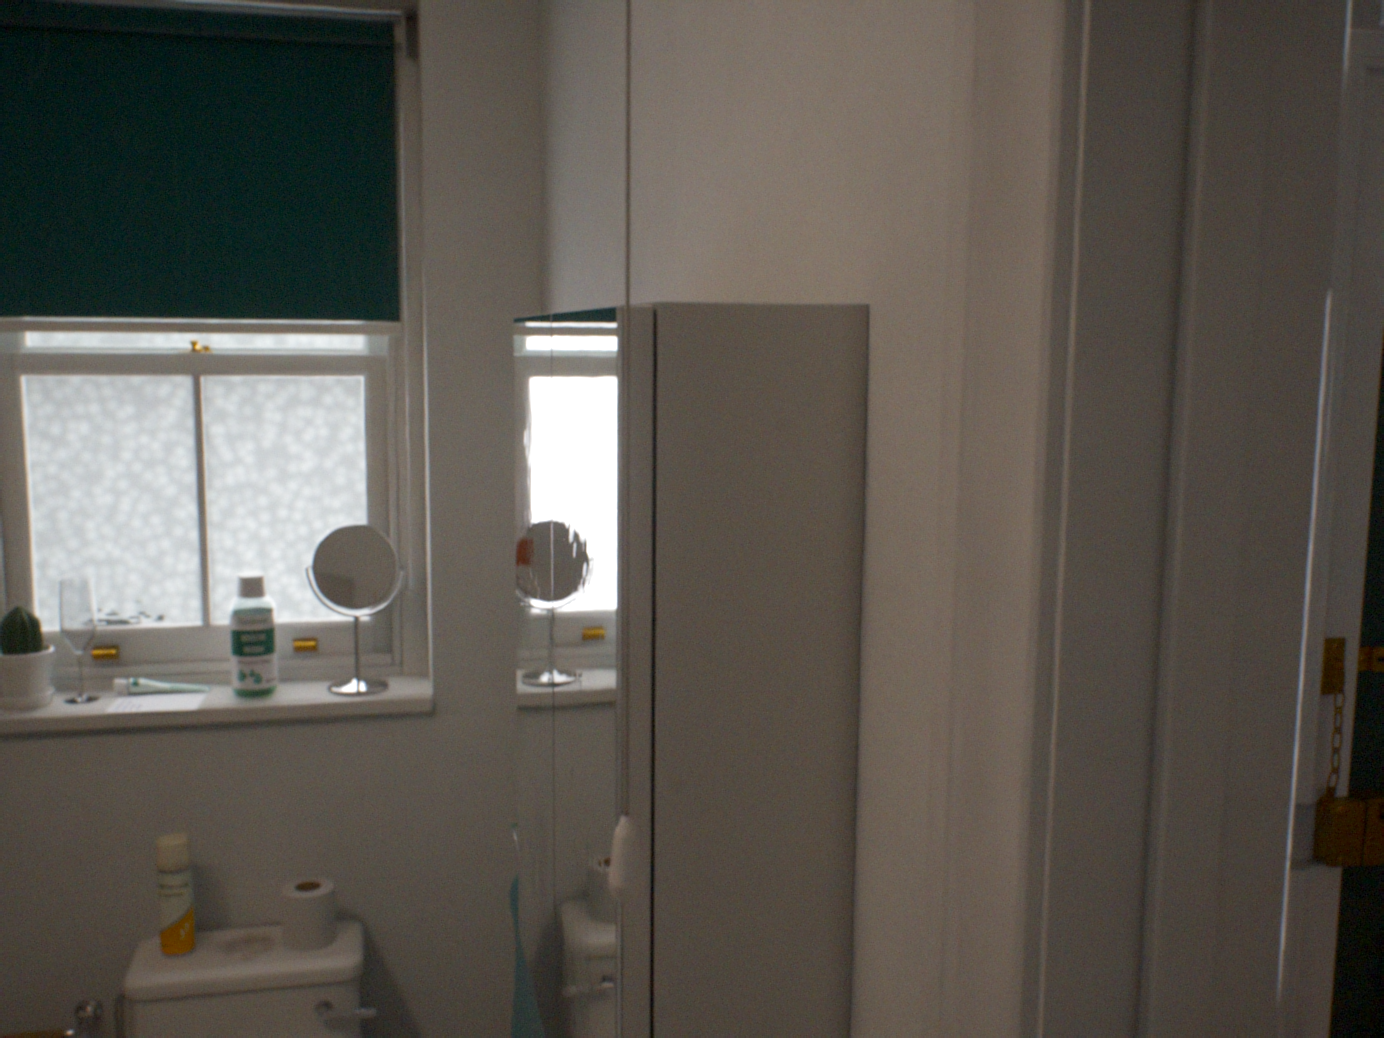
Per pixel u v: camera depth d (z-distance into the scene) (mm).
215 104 2369
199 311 2409
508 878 2539
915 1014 778
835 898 872
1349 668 1338
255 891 2436
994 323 622
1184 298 588
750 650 836
